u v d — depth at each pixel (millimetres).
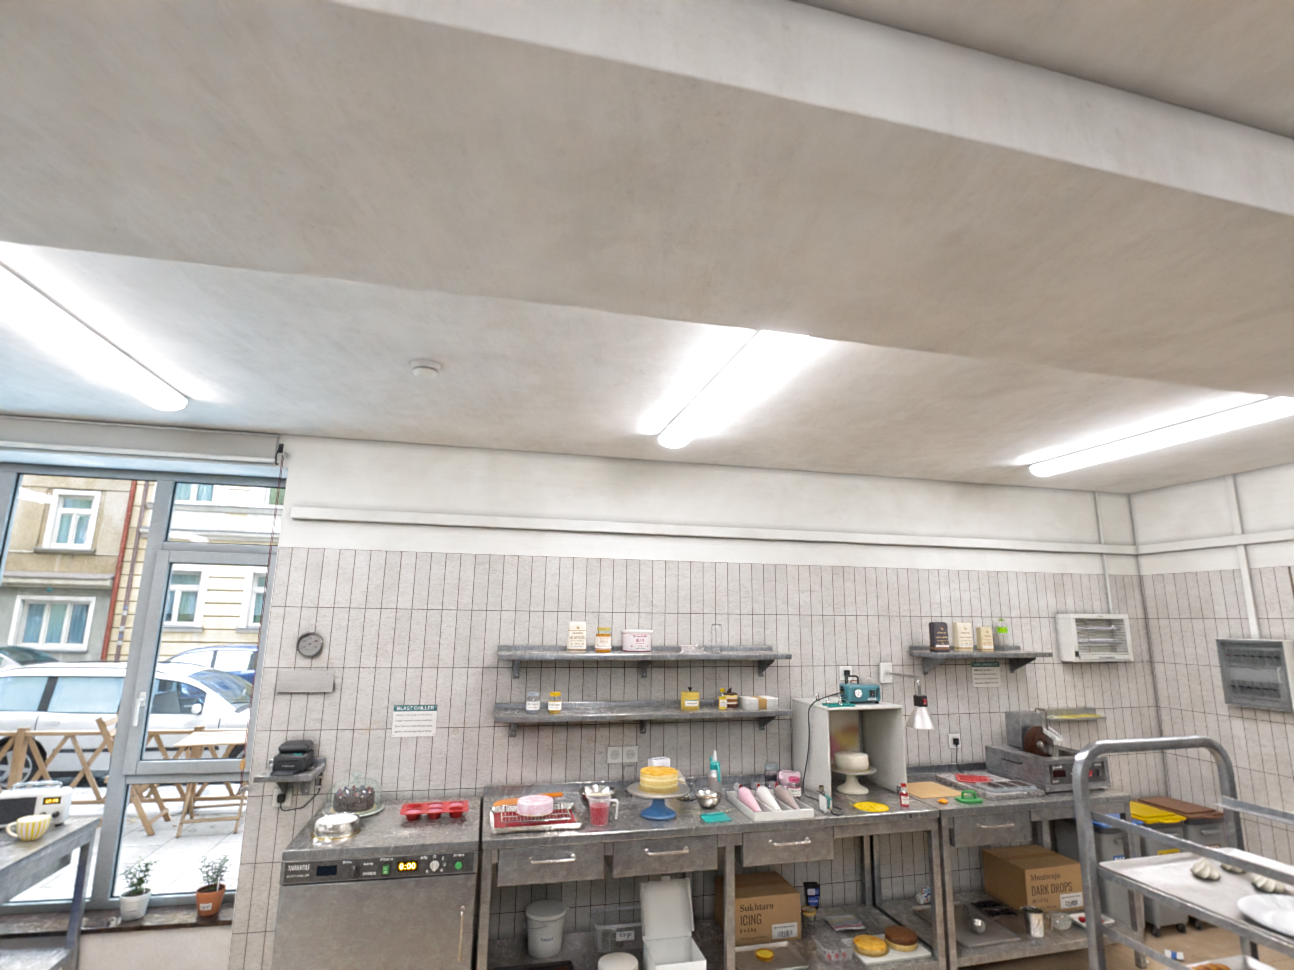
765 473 4131
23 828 2664
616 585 3760
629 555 3816
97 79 917
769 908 3278
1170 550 4448
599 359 2406
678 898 3142
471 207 1214
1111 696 4424
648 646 3515
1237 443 3400
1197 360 1868
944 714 4096
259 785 3144
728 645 3850
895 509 4306
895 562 4228
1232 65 1078
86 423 3256
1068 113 1087
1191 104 1165
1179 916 3768
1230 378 2002
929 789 3586
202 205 1211
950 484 4450
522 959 3058
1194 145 1155
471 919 2641
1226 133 1186
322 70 904
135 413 3137
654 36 907
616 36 891
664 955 3020
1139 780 4348
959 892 3887
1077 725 4313
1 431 3160
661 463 3977
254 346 2320
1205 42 1037
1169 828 3852
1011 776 3732
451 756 3376
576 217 1242
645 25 907
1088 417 3003
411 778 3311
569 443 3595
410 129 1017
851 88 978
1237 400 2736
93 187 1158
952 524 4390
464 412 3063
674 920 3087
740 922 3231
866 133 1013
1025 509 4560
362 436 3506
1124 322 1639
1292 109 1168
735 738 3749
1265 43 1034
